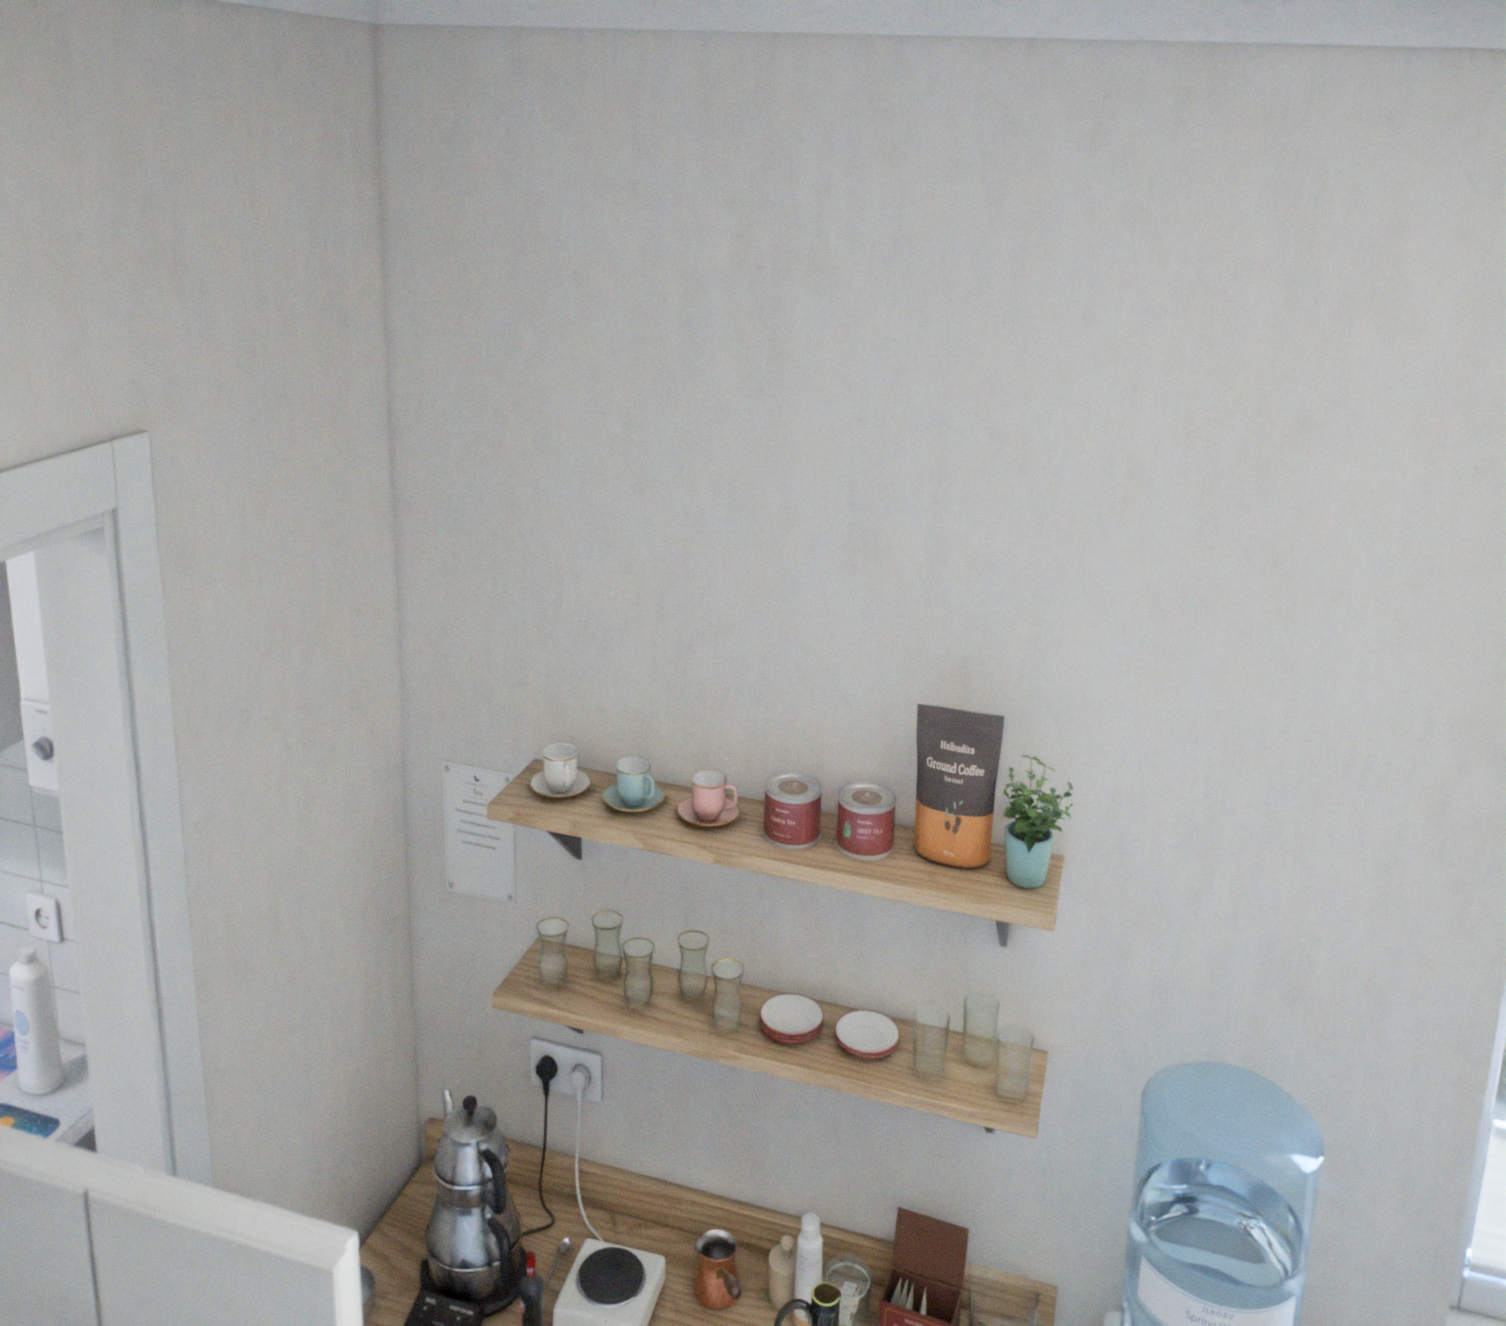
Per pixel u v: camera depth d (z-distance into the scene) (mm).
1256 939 2174
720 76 2121
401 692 2555
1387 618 2008
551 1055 2627
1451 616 1981
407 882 2641
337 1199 2496
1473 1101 2129
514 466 2379
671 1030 2337
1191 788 2151
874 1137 2466
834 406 2184
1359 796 2077
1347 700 2051
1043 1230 2405
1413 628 2000
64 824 1923
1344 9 1834
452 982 2671
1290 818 2115
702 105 2139
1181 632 2101
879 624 2244
